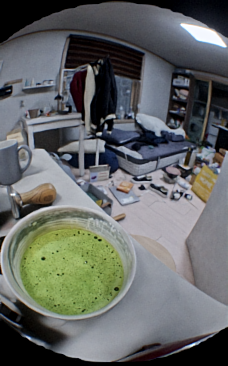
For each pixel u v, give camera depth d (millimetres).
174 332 79
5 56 761
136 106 2833
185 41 1191
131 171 1905
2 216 209
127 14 667
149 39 1523
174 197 1499
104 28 1195
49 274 112
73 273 119
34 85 1433
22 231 124
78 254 139
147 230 1145
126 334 85
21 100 1419
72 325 89
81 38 1294
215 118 4050
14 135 368
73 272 120
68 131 2162
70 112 1521
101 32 1361
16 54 890
